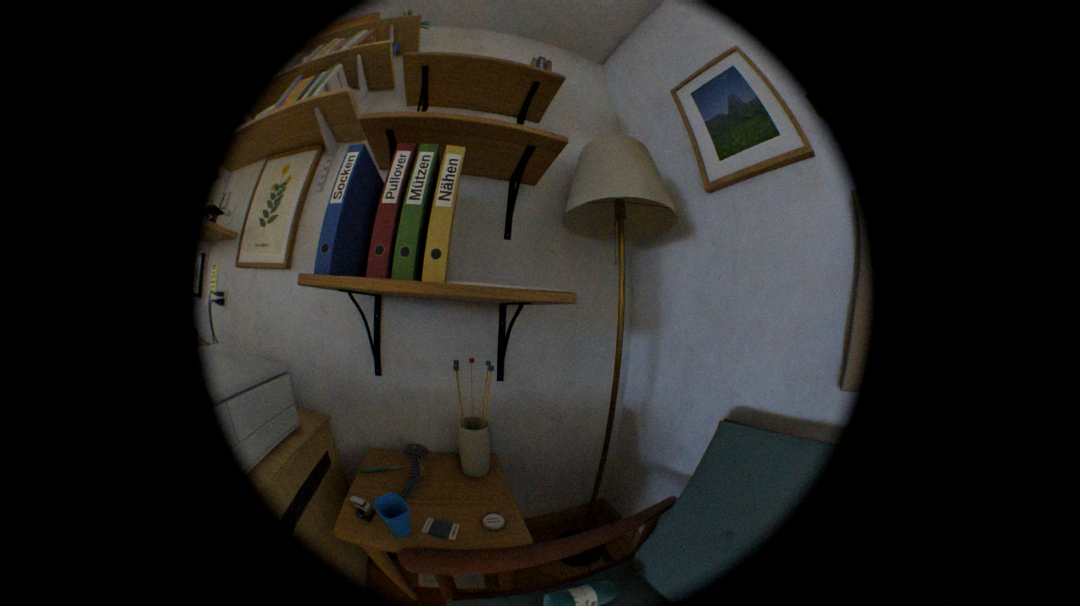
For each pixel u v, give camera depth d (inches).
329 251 13.14
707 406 19.54
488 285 15.73
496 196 28.47
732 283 18.67
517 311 21.22
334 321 21.03
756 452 8.12
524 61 31.10
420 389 24.35
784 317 12.36
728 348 18.48
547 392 29.65
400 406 23.29
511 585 11.01
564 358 30.65
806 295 10.02
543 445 29.11
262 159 13.61
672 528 9.66
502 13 23.27
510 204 28.85
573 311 31.36
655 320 29.89
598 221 31.47
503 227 28.64
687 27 12.30
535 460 28.60
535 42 32.50
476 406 26.48
